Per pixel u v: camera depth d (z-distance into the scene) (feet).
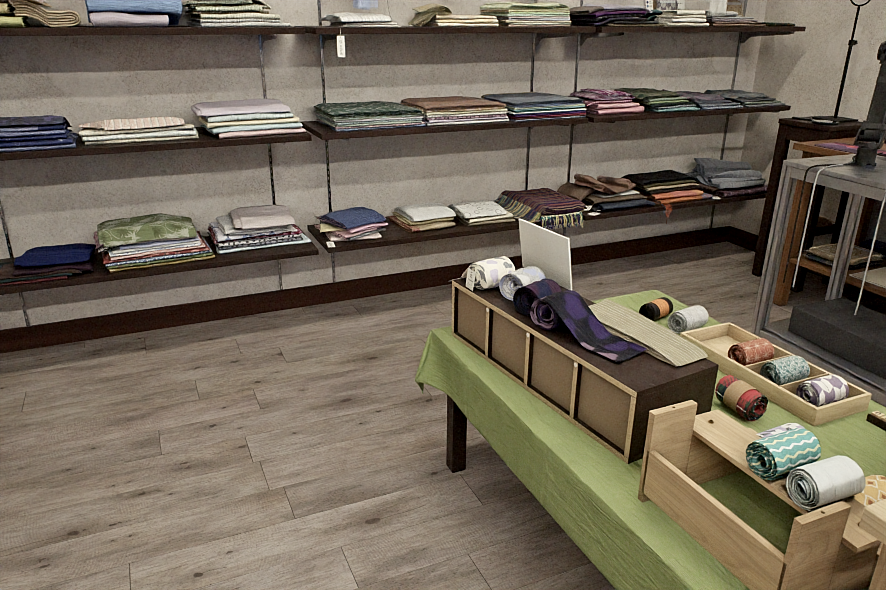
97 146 7.730
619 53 11.286
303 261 10.332
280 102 9.020
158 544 5.831
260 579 5.479
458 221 10.353
